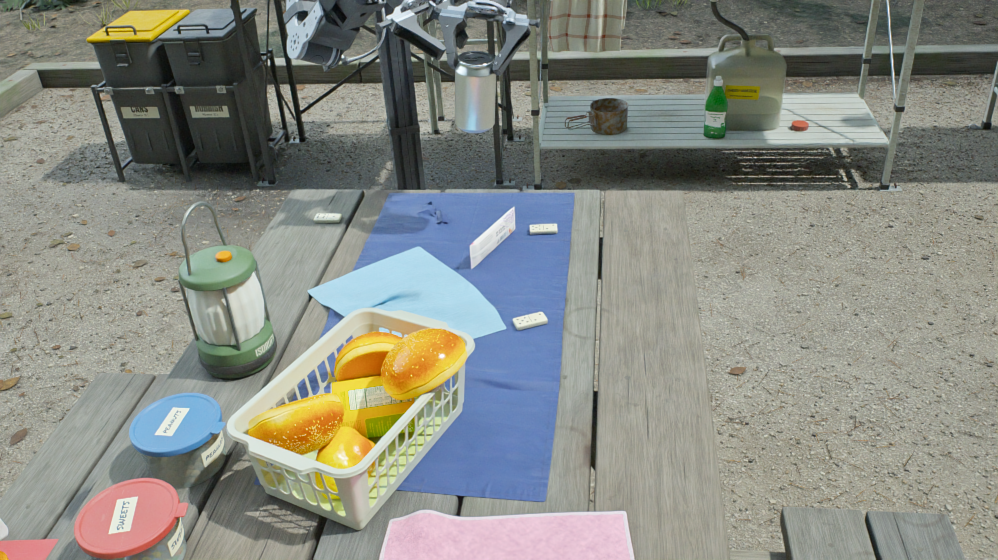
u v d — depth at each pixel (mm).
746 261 2885
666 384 1217
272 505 1070
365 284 1472
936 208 3105
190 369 1306
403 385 1049
